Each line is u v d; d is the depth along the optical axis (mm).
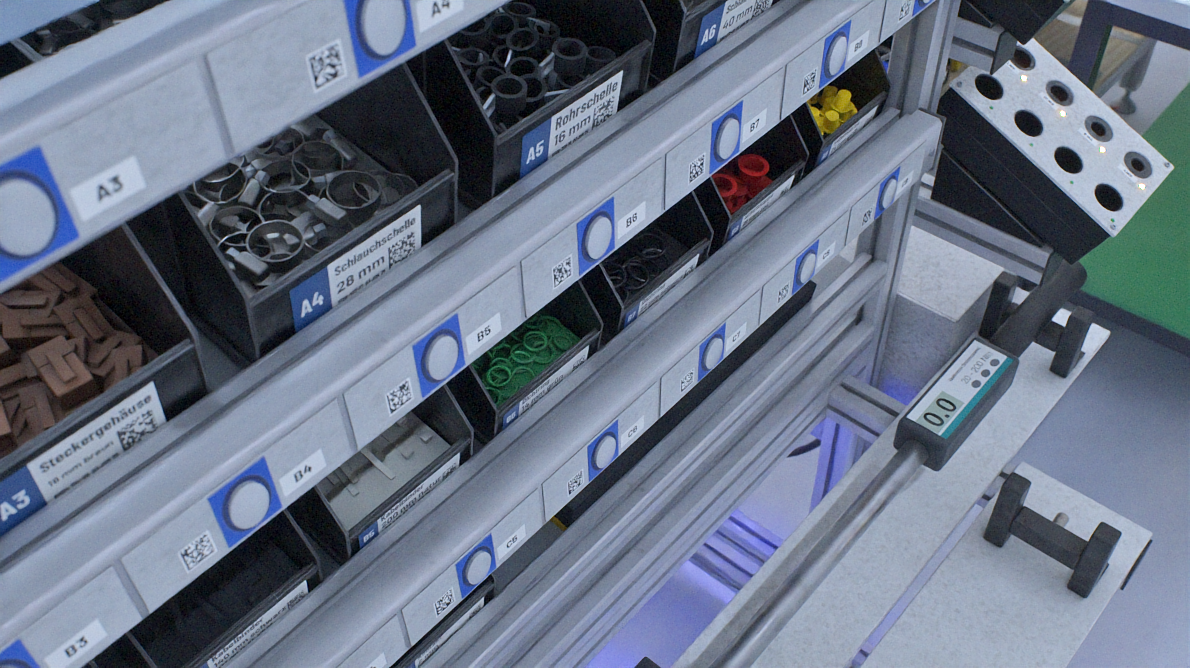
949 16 1015
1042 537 1044
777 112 785
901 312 1281
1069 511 1121
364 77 483
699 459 1050
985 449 1178
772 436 1173
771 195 980
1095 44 1780
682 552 1130
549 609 951
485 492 766
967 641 1027
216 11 428
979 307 1284
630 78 737
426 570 725
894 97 1074
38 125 385
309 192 658
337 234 647
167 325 565
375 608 707
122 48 412
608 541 979
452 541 740
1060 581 1067
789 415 1183
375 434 606
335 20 457
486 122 645
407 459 802
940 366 1287
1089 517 1116
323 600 727
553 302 876
